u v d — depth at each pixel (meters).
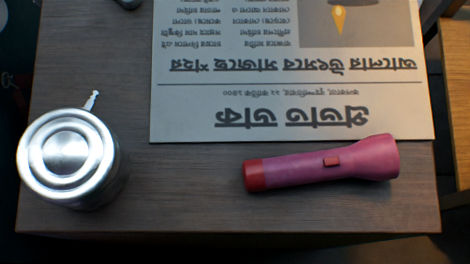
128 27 0.640
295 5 0.646
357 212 0.581
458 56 1.151
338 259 1.303
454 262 1.306
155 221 0.574
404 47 0.633
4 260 0.725
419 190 0.589
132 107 0.611
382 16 0.644
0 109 0.710
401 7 0.648
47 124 0.510
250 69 0.621
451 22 1.175
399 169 0.549
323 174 0.555
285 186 0.566
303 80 0.619
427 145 0.604
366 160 0.549
